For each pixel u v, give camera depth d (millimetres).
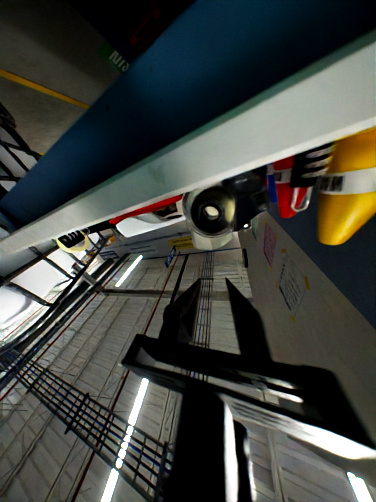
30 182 166
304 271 435
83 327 4956
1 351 478
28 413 3170
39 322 544
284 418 56
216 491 51
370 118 50
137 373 108
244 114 58
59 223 146
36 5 540
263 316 1214
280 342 788
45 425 2788
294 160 107
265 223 806
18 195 189
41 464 2393
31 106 945
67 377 3573
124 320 4536
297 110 53
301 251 439
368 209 117
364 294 242
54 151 131
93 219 128
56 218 142
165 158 77
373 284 225
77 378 3413
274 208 634
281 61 67
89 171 135
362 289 245
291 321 589
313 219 360
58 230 156
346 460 341
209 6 62
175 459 60
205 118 88
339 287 298
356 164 101
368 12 55
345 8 55
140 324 4178
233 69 72
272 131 59
